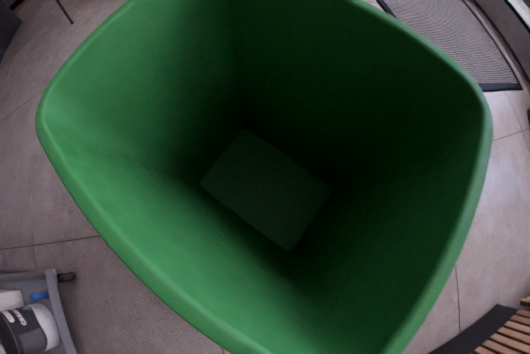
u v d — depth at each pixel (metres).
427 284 0.111
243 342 0.105
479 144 0.131
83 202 0.124
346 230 0.323
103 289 0.558
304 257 0.434
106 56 0.192
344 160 0.446
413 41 0.156
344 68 0.246
